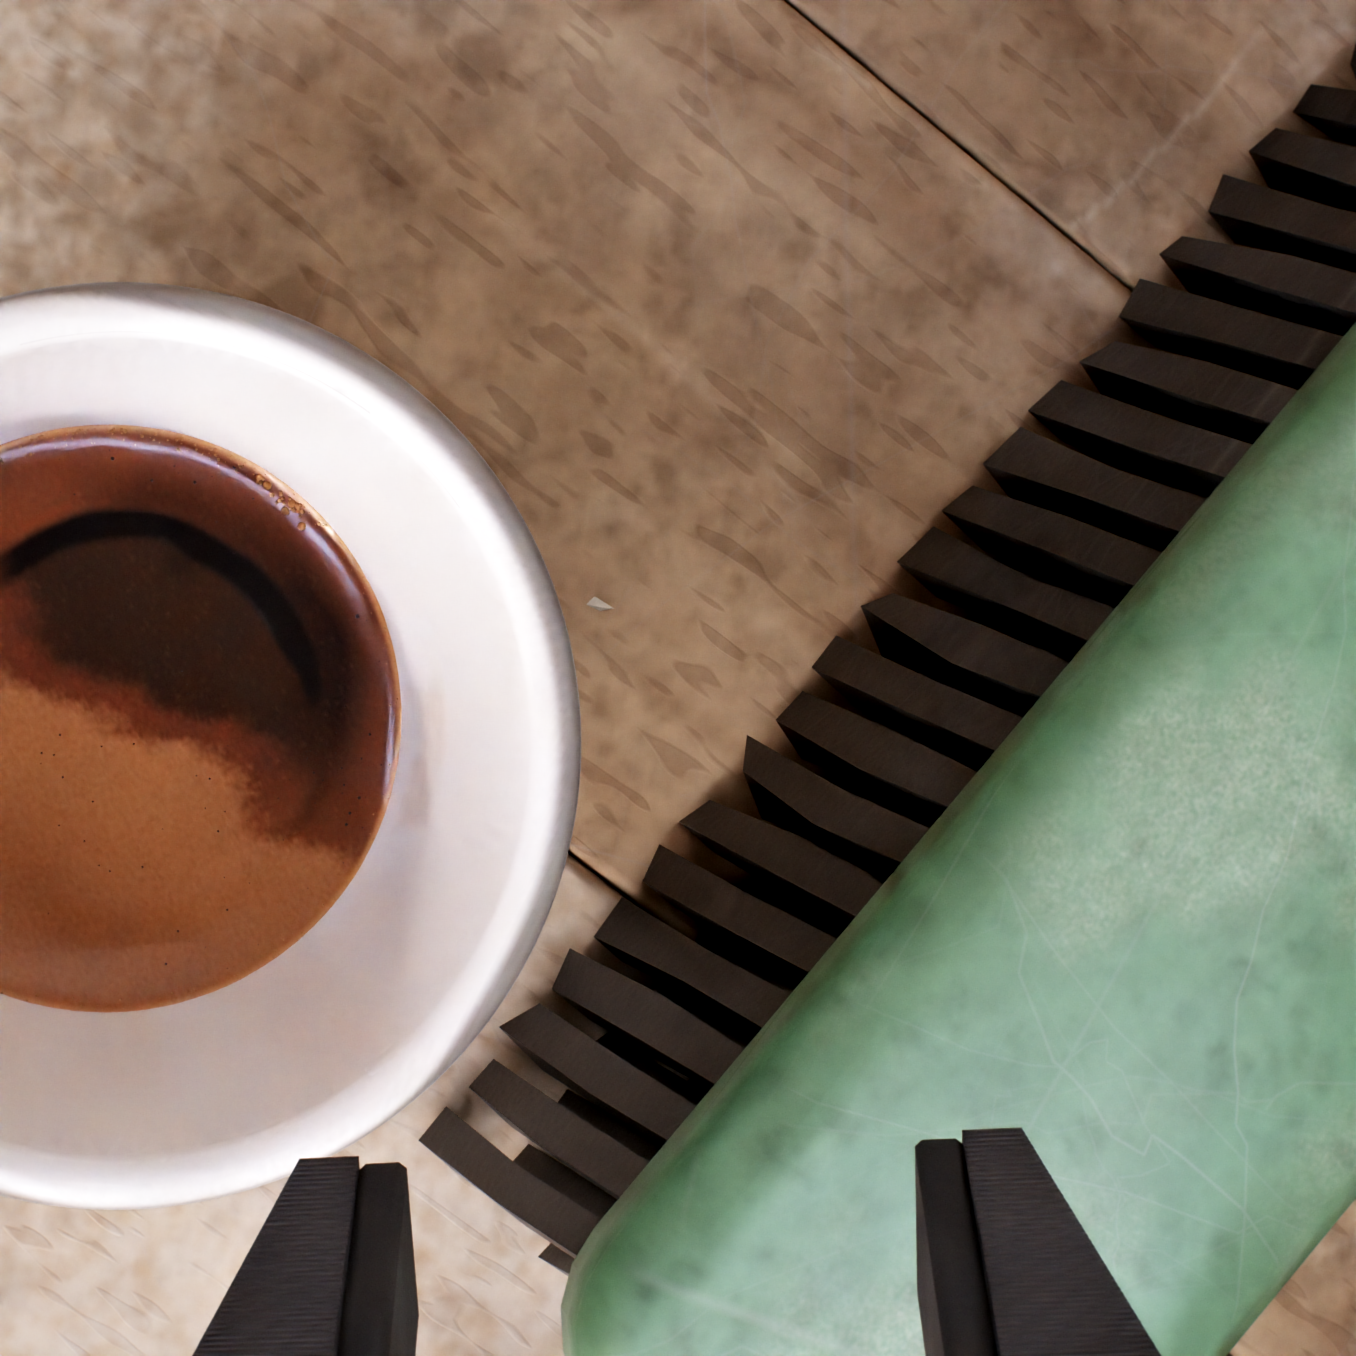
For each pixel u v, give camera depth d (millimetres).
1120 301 365
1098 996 300
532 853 299
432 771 318
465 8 349
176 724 320
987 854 299
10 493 315
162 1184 295
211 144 345
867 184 358
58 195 342
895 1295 299
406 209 349
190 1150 297
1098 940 300
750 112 355
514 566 297
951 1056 298
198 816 321
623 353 355
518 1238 360
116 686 319
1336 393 304
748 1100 299
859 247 359
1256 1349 377
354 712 323
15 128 341
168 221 345
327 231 348
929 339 361
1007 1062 299
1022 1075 300
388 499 308
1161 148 364
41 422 312
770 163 356
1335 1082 305
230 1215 354
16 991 318
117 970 320
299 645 322
